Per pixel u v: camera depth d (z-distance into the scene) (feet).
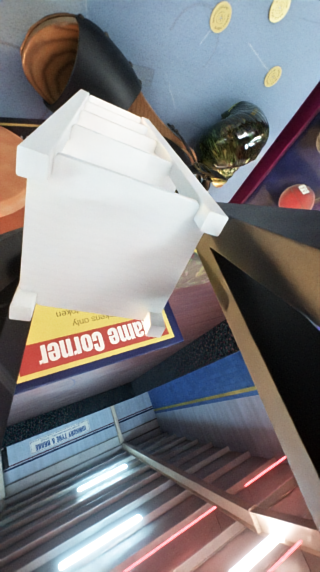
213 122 1.303
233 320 0.196
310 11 1.007
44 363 1.438
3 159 0.879
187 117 1.227
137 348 1.664
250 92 1.227
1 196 0.811
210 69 1.068
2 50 0.798
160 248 0.174
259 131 1.181
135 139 0.285
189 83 1.089
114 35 0.862
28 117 0.988
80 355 1.523
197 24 0.916
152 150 0.295
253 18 0.960
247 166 1.699
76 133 0.198
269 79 1.196
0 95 0.897
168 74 1.028
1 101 0.913
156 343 1.725
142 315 0.214
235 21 0.948
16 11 0.737
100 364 1.540
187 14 0.881
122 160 0.216
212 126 1.209
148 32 0.887
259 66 1.130
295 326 0.173
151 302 0.206
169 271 0.189
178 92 1.106
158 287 0.197
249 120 1.160
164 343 1.745
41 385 1.388
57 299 0.189
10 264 0.199
